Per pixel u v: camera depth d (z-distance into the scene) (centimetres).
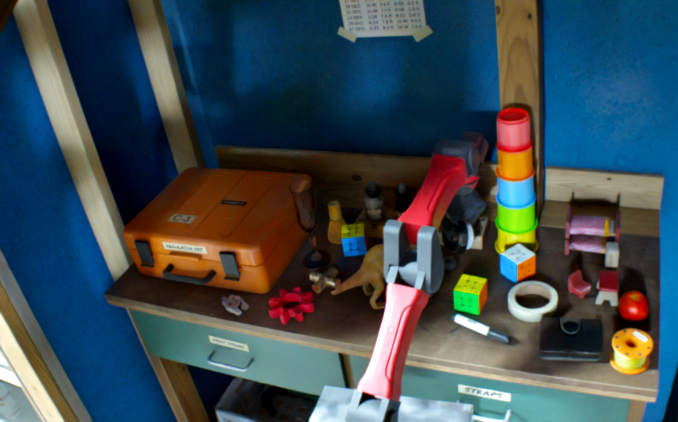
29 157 148.9
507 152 133.1
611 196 156.6
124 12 173.6
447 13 150.6
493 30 148.3
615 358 115.0
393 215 163.1
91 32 163.1
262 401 204.6
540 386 118.6
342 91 174.4
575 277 132.6
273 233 149.5
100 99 169.3
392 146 177.8
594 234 138.7
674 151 145.3
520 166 134.4
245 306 148.2
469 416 119.4
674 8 127.7
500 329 128.7
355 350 133.5
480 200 138.2
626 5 132.0
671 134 143.4
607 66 141.5
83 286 169.6
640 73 139.0
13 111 142.9
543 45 145.3
